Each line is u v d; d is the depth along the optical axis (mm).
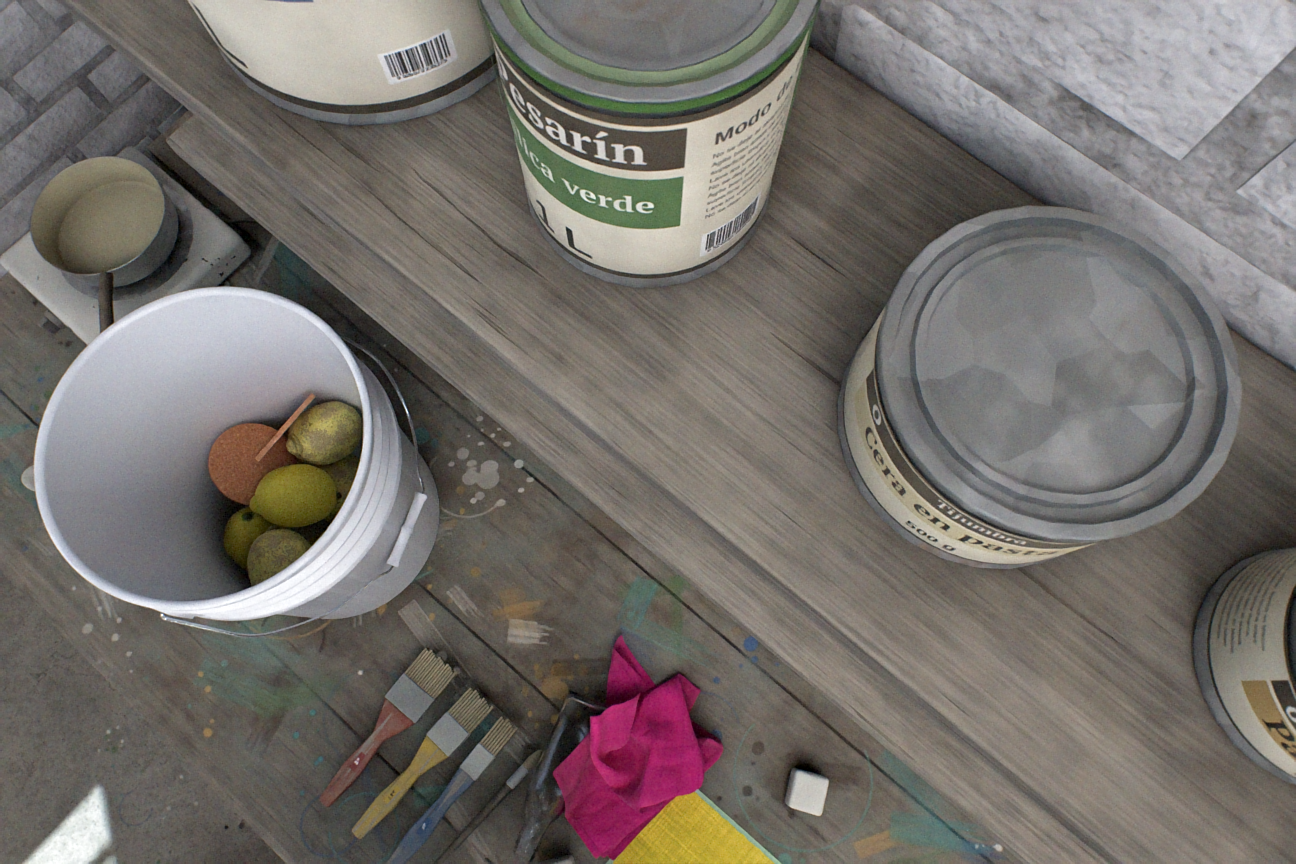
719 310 375
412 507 954
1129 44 306
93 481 848
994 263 307
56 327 1176
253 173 773
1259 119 299
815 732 1060
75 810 1854
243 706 1077
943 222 385
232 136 405
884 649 336
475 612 1104
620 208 318
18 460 1165
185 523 1000
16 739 1894
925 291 304
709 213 329
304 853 1031
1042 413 292
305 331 870
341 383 1014
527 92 280
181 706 1078
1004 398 293
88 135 1663
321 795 1016
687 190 308
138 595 750
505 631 1097
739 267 380
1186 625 337
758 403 363
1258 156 309
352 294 741
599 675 1081
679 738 1033
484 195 391
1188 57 296
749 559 349
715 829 1031
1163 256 302
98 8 421
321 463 1054
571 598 1107
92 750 1886
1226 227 341
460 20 363
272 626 1102
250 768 1057
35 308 1224
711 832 1030
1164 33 295
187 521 1006
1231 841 317
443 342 728
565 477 706
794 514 351
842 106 401
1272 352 370
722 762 1052
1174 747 326
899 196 388
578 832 1025
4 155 1557
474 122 401
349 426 1057
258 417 1073
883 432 304
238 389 1002
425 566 1120
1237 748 325
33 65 1496
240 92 407
